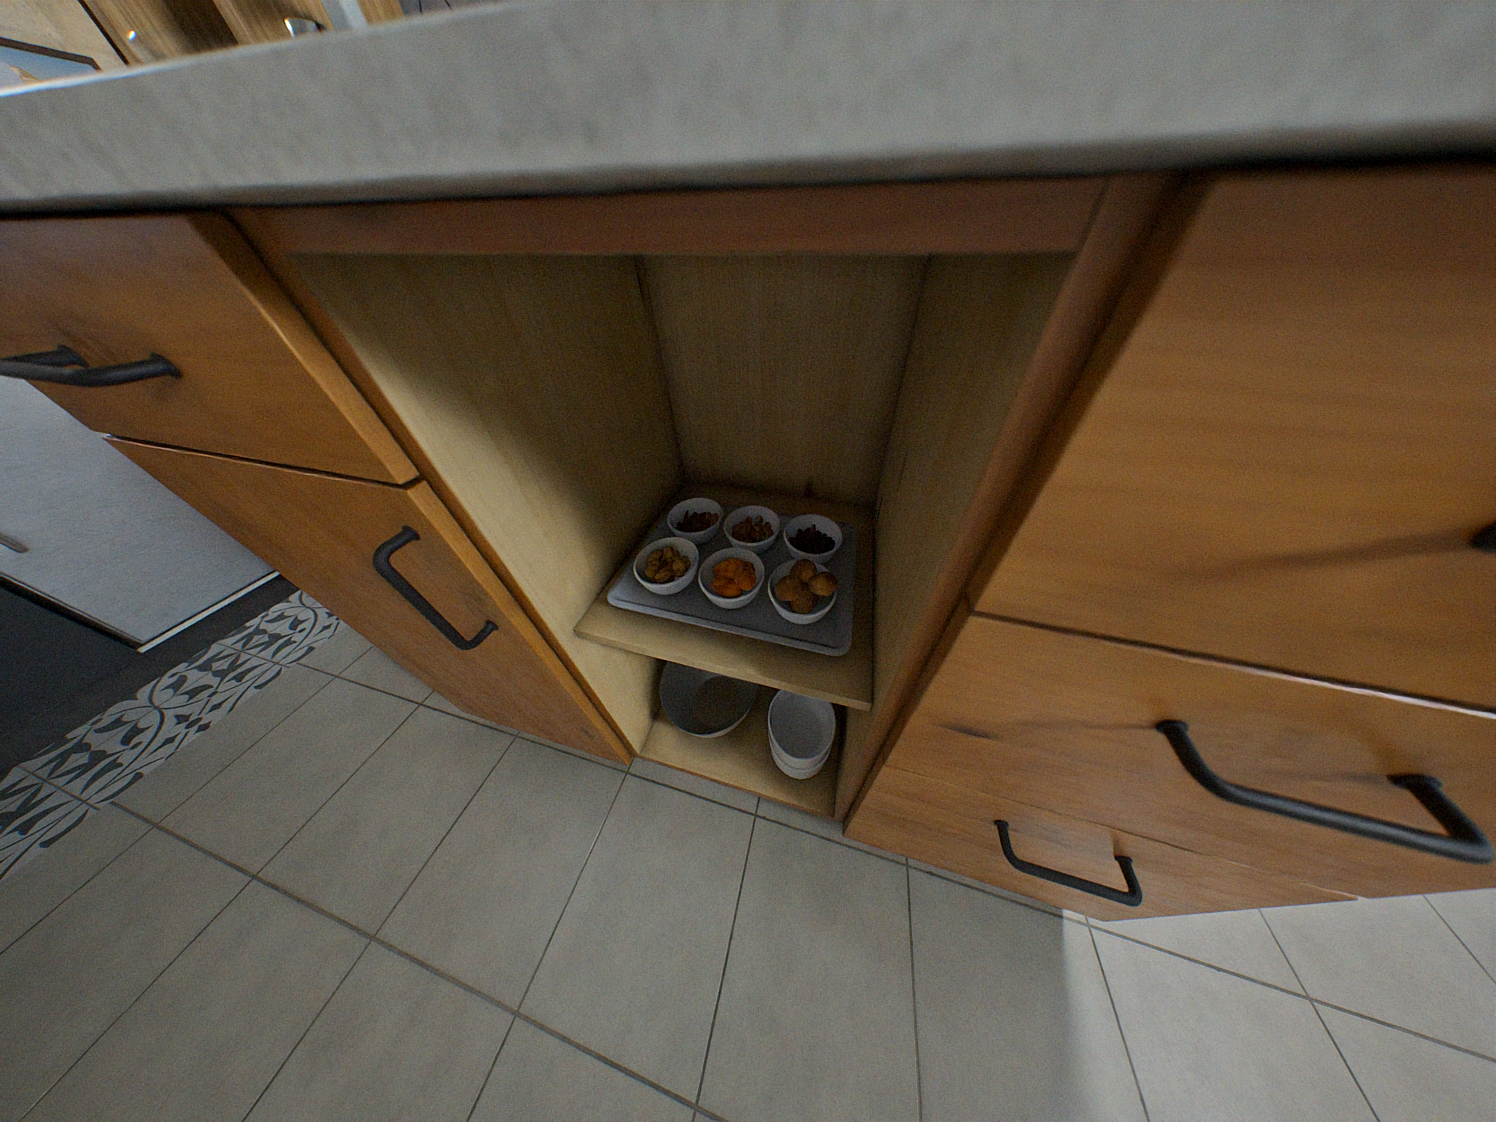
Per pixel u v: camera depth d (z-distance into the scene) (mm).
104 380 225
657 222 138
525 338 332
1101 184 104
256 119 117
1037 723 250
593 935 584
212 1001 537
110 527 817
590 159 101
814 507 640
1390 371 101
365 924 596
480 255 284
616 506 503
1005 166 95
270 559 450
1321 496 123
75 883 637
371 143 113
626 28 84
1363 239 88
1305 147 77
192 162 132
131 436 331
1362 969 550
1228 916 594
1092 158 86
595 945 576
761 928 588
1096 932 582
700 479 706
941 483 232
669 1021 520
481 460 307
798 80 83
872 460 587
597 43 87
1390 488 117
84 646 806
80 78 125
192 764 780
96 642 819
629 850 664
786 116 87
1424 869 242
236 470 320
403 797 730
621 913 603
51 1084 485
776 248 133
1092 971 551
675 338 544
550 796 730
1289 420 113
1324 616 150
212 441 298
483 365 298
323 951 573
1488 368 96
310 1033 514
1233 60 67
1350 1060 490
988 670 228
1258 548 139
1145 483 135
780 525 527
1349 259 90
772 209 127
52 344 267
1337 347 100
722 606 434
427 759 783
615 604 446
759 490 686
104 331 241
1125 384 118
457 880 635
